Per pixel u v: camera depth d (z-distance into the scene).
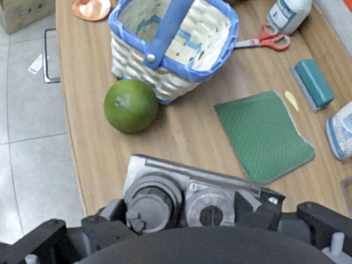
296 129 0.491
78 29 0.443
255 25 0.593
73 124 0.374
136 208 0.140
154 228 0.139
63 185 1.134
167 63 0.321
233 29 0.395
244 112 0.467
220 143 0.434
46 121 1.224
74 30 0.439
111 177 0.361
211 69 0.336
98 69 0.422
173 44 0.487
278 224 0.114
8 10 1.184
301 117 0.516
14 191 1.047
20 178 1.079
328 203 0.453
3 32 1.333
